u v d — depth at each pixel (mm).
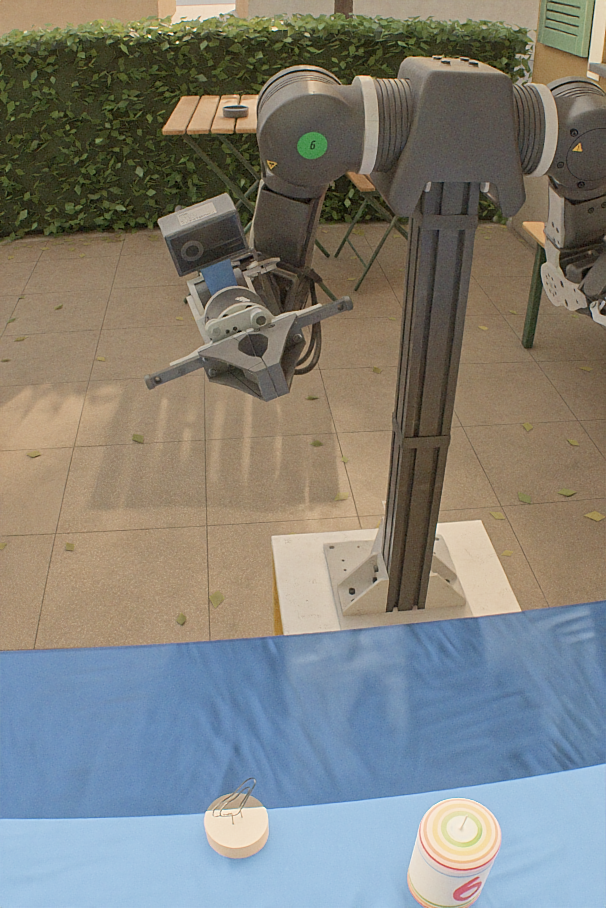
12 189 3735
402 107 747
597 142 779
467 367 2792
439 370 938
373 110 741
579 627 707
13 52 3359
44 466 2256
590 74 3045
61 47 3385
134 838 527
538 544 2015
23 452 2312
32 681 642
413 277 889
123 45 3387
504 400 2610
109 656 670
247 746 599
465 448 2372
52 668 656
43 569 1900
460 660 676
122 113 3606
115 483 2197
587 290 867
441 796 563
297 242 846
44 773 567
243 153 3743
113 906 481
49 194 3780
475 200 822
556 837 530
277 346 583
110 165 3688
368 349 2888
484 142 762
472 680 657
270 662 672
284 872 510
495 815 548
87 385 2644
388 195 787
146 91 3562
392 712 629
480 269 3577
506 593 1210
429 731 613
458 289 888
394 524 1069
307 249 871
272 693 644
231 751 595
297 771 581
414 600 1168
